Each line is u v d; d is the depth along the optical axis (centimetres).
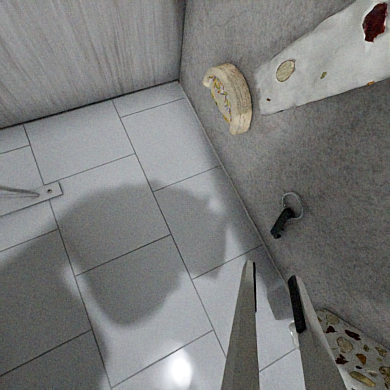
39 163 35.7
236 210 37.2
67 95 35.9
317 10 15.6
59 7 25.6
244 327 10.1
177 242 34.8
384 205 16.5
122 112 39.8
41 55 29.2
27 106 34.7
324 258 24.4
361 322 23.2
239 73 24.9
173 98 41.8
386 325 20.5
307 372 10.2
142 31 31.8
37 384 28.2
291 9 17.3
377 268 19.0
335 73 11.0
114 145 37.9
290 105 14.5
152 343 30.7
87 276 32.1
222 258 34.9
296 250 28.6
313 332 10.8
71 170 36.0
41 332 29.7
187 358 30.7
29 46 27.7
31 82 31.7
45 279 31.4
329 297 26.2
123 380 29.3
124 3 27.9
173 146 39.1
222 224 36.3
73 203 34.6
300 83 13.1
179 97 42.0
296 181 23.8
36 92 33.3
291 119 21.2
